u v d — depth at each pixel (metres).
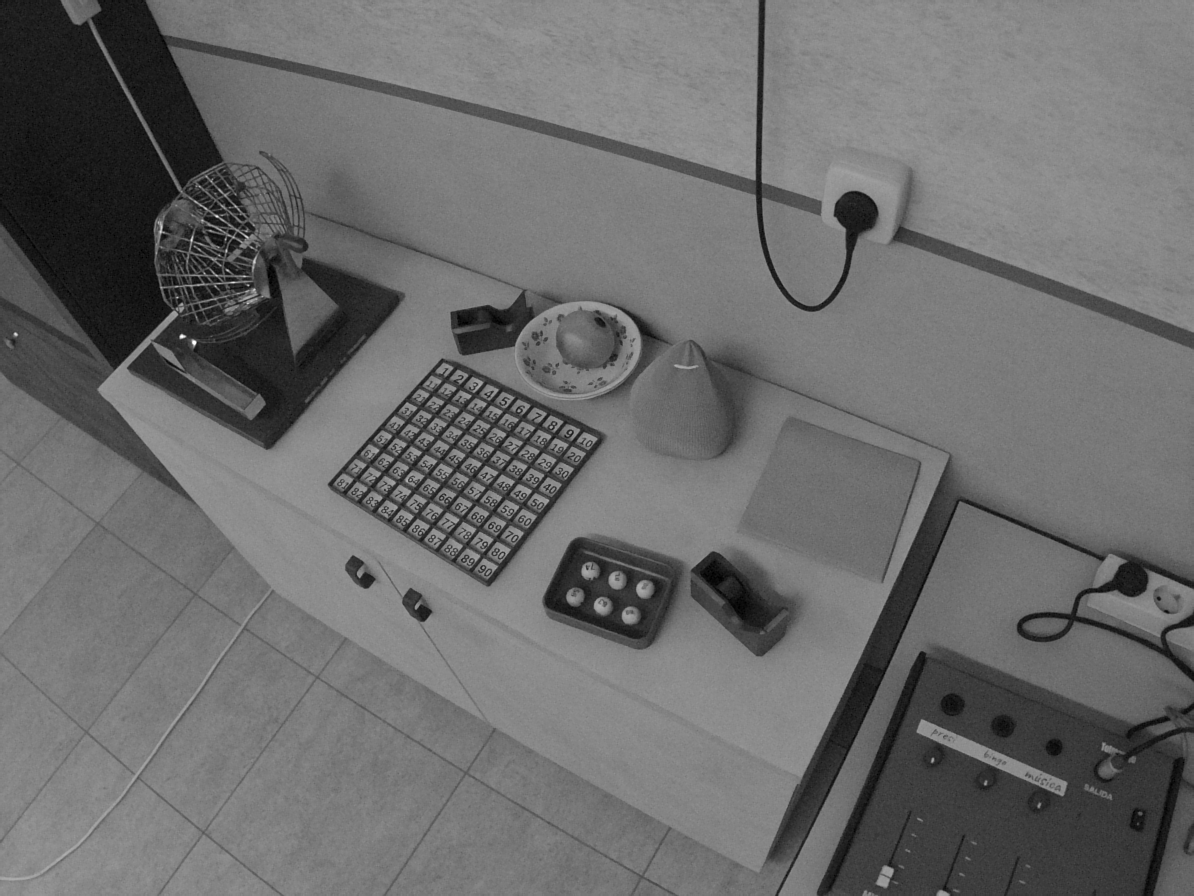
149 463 1.992
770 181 0.916
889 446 1.101
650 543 1.061
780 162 0.889
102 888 1.632
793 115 0.834
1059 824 0.834
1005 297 0.860
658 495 1.097
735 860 1.497
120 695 1.875
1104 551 1.064
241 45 1.205
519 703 1.362
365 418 1.211
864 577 1.005
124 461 2.253
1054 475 1.014
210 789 1.738
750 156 0.904
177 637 1.945
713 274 1.077
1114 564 0.996
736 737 0.921
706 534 1.060
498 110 1.047
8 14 1.068
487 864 1.614
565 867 1.598
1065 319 0.837
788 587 1.011
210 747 1.790
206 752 1.785
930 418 1.063
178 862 1.655
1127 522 1.001
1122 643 0.982
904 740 0.905
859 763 0.947
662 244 1.084
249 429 1.195
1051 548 1.063
